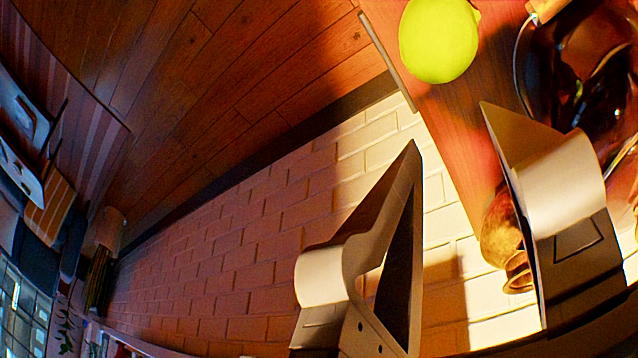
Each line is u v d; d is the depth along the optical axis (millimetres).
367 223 97
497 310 460
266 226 1033
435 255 594
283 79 1018
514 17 216
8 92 810
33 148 1475
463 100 294
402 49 218
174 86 1061
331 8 818
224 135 1246
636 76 108
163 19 847
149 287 1617
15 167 809
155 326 1336
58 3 714
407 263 110
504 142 77
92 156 1451
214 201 1412
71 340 3073
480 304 486
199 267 1246
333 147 976
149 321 1420
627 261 291
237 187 1304
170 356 687
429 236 624
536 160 51
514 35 228
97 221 2226
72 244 1644
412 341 98
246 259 1027
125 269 2268
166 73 1014
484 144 335
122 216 1971
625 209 139
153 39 903
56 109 1157
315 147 1042
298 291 88
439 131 330
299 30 878
